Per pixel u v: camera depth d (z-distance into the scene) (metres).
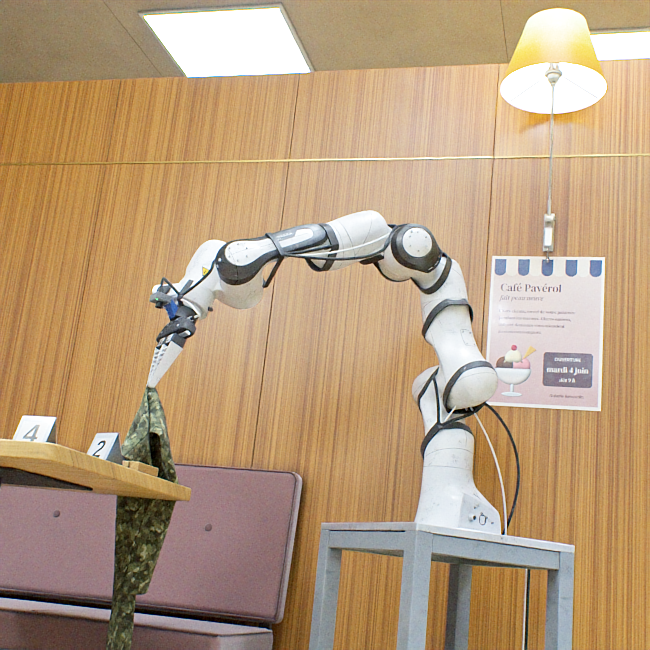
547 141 2.706
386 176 2.800
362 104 2.886
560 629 1.974
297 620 2.507
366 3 3.723
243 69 4.273
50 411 2.857
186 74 4.377
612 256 2.569
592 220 2.610
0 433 2.878
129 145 3.053
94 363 2.866
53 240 3.024
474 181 2.727
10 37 4.250
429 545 1.855
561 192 2.654
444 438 2.111
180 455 2.716
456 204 2.721
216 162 2.956
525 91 2.693
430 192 2.751
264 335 2.755
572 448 2.456
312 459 2.617
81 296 2.942
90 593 2.543
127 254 2.943
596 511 2.399
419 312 2.659
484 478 2.489
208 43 4.093
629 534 2.366
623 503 2.389
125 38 4.155
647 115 2.655
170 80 3.084
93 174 3.056
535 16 2.571
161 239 2.928
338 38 3.981
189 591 2.481
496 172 2.718
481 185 2.718
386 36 3.930
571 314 2.551
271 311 2.770
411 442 2.563
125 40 4.171
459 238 2.690
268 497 2.532
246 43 4.062
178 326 2.034
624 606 2.324
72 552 2.600
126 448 1.900
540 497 2.442
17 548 2.643
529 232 2.645
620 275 2.549
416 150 2.799
